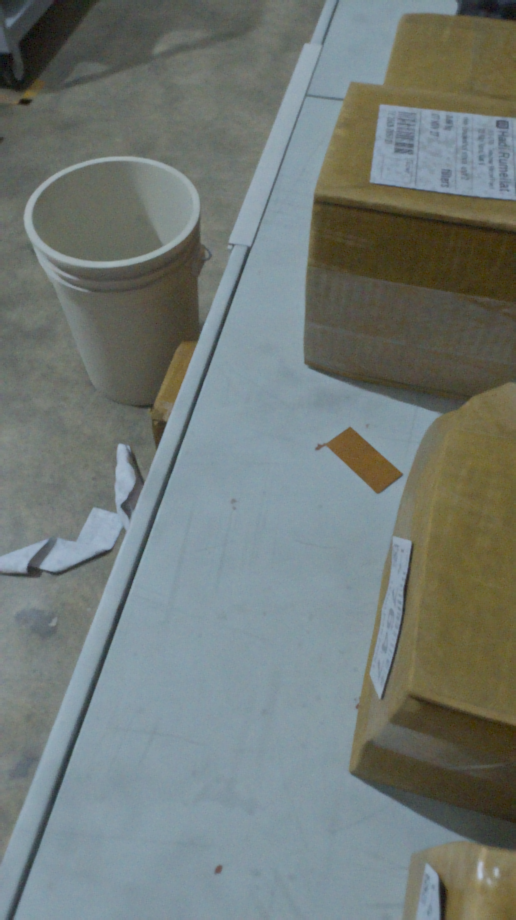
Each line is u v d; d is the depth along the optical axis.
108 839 0.301
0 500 1.166
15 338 1.375
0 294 1.445
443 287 0.365
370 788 0.312
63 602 1.065
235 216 1.590
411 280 0.366
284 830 0.303
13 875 0.293
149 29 2.088
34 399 1.288
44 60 1.984
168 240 1.215
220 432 0.423
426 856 0.269
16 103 1.856
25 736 0.955
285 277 0.501
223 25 2.103
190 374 0.449
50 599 1.067
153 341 1.136
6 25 1.716
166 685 0.338
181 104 1.855
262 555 0.377
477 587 0.211
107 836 0.301
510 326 0.375
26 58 1.990
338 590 0.366
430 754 0.236
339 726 0.327
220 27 2.095
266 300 0.488
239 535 0.384
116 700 0.334
